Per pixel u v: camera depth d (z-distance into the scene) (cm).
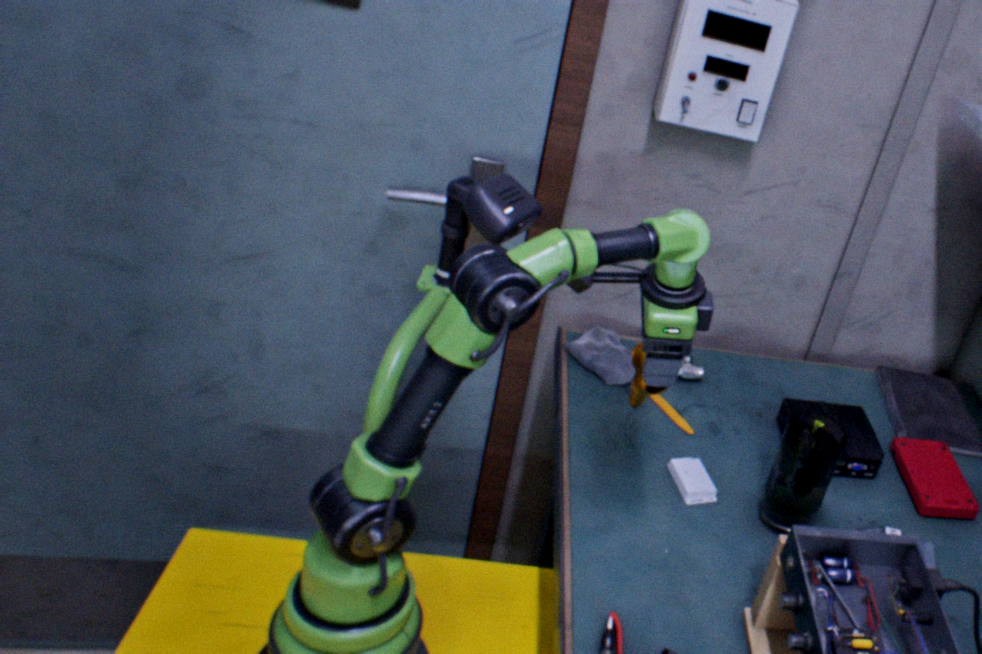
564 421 131.1
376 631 92.7
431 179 141.1
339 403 156.4
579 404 135.0
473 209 111.5
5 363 139.4
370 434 90.3
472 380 160.4
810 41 145.1
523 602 122.0
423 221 144.1
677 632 105.7
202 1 121.9
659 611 107.5
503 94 137.3
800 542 104.1
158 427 150.6
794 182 156.8
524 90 137.8
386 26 128.8
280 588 112.6
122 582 163.6
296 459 159.8
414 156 138.7
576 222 150.8
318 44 127.9
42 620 163.5
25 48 119.7
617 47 138.3
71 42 120.6
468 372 87.6
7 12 117.3
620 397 139.5
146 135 128.3
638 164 148.4
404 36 130.0
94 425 147.8
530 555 184.1
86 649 169.6
